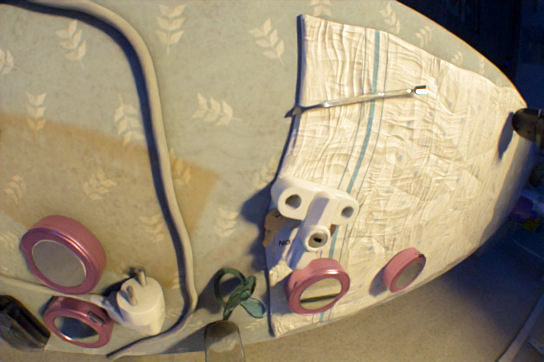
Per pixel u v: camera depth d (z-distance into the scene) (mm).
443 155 203
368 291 251
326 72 134
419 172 199
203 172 137
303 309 190
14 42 69
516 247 583
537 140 205
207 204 146
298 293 178
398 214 211
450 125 192
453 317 363
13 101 80
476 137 217
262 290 193
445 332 332
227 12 106
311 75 132
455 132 197
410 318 381
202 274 166
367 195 184
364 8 126
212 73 117
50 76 86
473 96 189
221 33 110
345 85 142
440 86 167
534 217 409
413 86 159
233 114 130
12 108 81
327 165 161
